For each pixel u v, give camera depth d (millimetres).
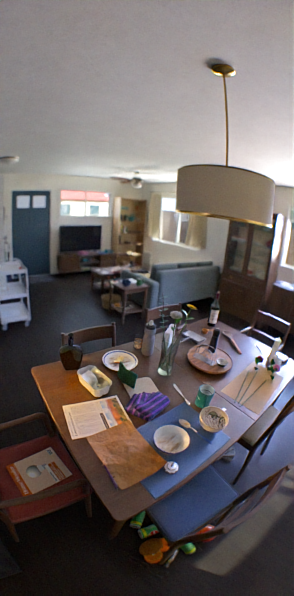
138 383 1192
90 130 1961
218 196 757
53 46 631
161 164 3352
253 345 1553
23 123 1665
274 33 284
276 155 1697
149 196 5976
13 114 1430
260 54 457
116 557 710
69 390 1120
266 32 301
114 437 858
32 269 5487
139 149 2592
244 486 1079
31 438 1534
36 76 902
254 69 587
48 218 5266
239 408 981
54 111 1461
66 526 899
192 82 892
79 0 330
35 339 2918
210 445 793
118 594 458
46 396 1064
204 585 437
